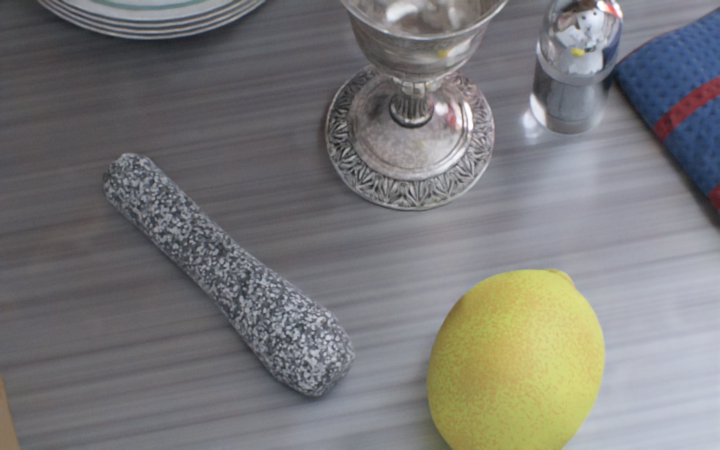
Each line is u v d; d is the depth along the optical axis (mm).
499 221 903
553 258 895
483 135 911
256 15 945
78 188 908
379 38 767
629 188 909
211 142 918
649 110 915
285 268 893
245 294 852
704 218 904
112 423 863
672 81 912
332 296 887
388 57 784
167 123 922
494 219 903
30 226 900
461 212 904
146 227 877
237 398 868
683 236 900
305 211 904
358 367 874
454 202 906
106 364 874
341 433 862
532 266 894
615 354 877
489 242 898
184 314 884
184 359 875
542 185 910
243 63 934
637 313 885
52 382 870
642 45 926
